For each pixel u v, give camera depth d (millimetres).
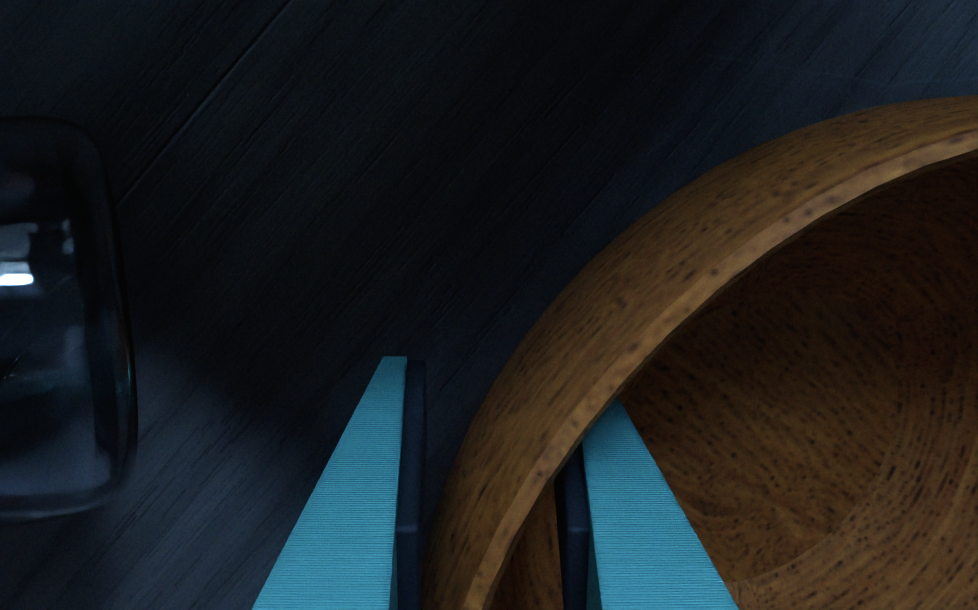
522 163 199
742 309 209
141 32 176
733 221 152
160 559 204
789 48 206
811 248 205
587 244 207
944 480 229
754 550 227
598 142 201
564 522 155
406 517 151
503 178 199
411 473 158
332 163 190
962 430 226
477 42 190
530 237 204
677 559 143
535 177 200
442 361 206
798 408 219
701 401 213
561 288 208
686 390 211
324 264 195
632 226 170
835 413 222
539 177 201
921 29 211
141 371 192
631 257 160
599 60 197
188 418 197
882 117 162
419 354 205
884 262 210
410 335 203
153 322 190
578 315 159
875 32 209
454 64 191
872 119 162
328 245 194
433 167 195
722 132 207
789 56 206
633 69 199
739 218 152
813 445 223
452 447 212
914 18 210
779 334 213
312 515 149
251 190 188
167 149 182
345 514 149
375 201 194
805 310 213
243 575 209
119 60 176
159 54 178
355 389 204
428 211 197
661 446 214
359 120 189
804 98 209
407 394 171
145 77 178
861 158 153
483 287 204
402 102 190
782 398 218
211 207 187
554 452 151
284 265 193
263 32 181
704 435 216
